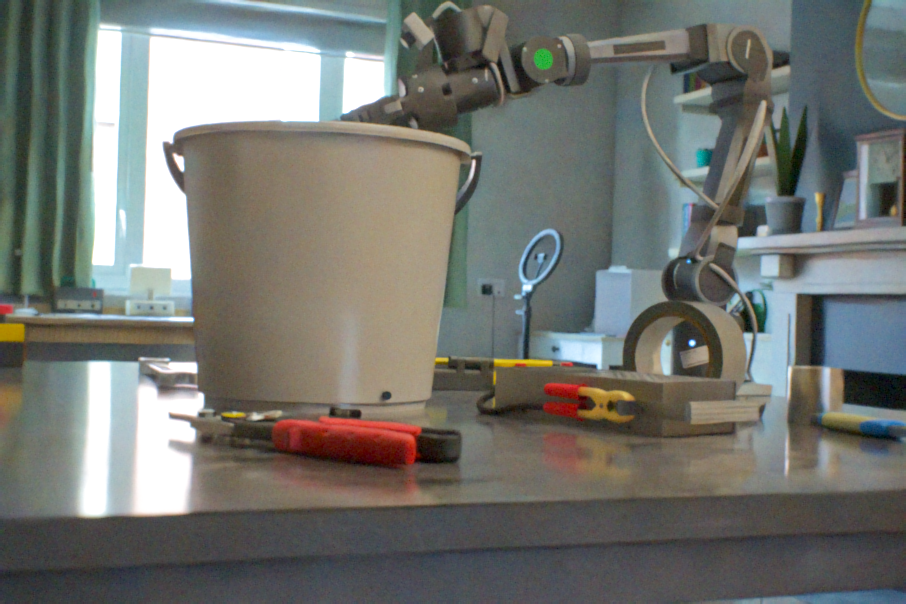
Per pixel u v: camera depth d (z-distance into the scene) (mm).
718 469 728
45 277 5073
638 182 5927
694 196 5465
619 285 5519
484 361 1369
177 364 1725
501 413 1045
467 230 5808
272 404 1026
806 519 643
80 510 517
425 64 1354
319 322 1012
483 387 1369
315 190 1000
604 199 6136
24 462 661
